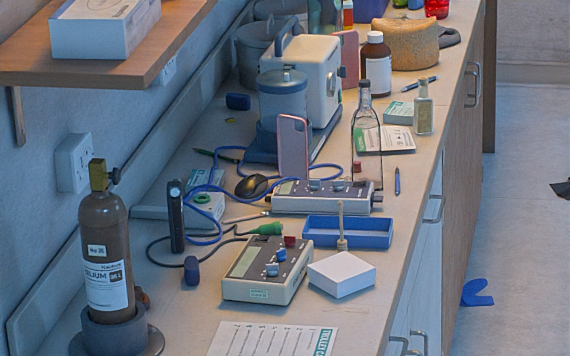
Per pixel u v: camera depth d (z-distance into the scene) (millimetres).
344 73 3346
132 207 2964
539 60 6003
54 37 2216
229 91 3610
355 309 2585
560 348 4133
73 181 2597
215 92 3591
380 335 2498
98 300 2413
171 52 2283
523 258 4647
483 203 5033
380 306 2591
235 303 2621
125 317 2435
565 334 4203
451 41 3849
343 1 3866
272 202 2942
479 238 4789
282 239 2741
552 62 5992
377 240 2789
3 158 2362
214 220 2880
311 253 2731
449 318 3924
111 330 2417
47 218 2569
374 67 3494
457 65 3720
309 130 3188
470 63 4085
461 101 3965
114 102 2901
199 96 3447
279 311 2588
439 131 3322
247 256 2681
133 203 2986
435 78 3620
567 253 4667
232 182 3107
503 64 6039
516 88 6035
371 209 2959
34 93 2481
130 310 2440
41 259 2549
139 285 2697
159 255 2806
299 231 2879
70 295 2642
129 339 2434
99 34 2202
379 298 2618
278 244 2723
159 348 2470
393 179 3090
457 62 3740
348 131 3343
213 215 2886
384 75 3508
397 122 3368
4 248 2383
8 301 2409
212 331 2532
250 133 3354
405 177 3097
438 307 3612
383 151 3229
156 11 2370
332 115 3338
